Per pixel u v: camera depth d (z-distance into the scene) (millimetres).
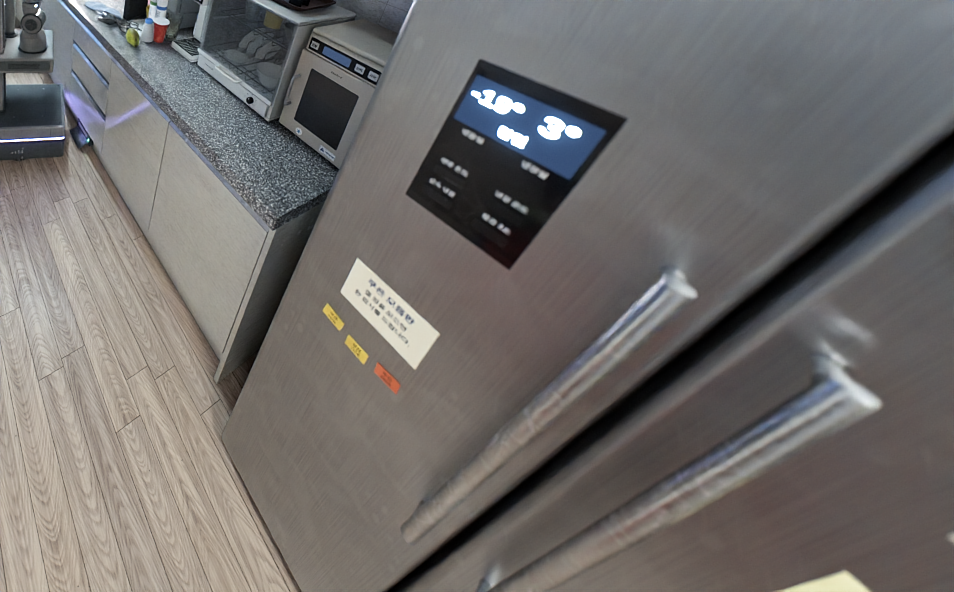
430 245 601
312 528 874
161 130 1480
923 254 298
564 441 491
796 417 319
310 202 1064
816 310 337
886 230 310
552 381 454
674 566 421
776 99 343
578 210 457
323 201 1116
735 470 347
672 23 387
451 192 568
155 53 1730
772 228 351
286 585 972
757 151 354
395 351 667
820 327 336
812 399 313
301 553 912
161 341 1429
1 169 2071
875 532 325
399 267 646
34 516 1020
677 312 369
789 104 338
